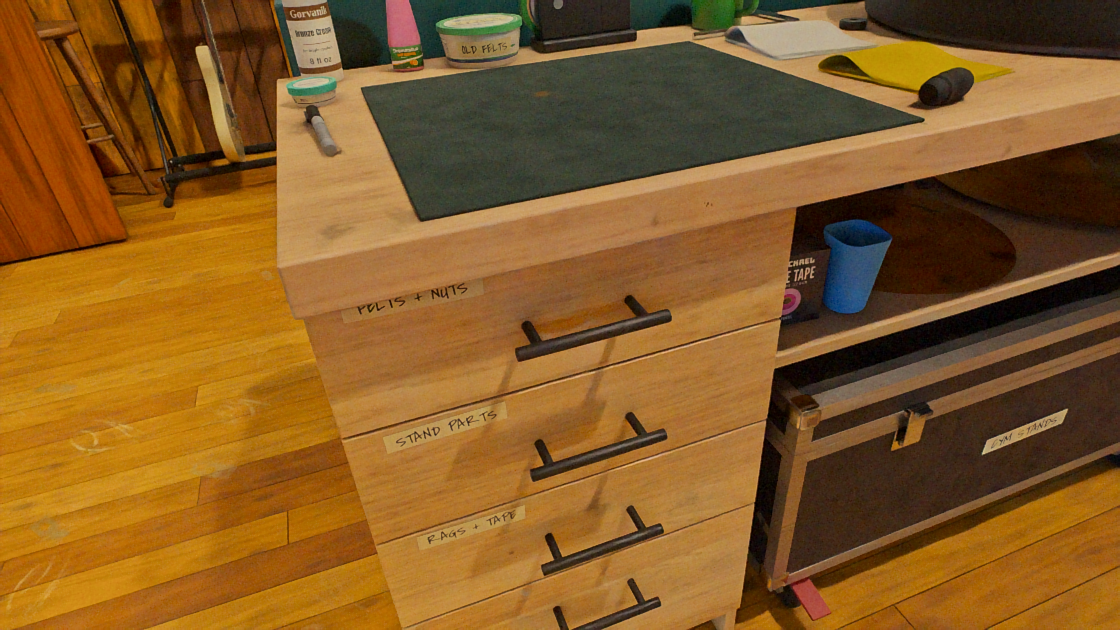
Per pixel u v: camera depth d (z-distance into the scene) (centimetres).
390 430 57.0
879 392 81.2
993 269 86.8
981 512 117.6
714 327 64.6
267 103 304.0
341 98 79.4
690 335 64.0
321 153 62.4
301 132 68.6
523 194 50.2
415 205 49.7
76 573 117.8
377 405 55.3
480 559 69.3
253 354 172.4
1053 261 88.3
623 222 51.3
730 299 63.5
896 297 83.2
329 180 56.3
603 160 55.4
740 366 68.7
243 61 292.5
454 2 96.7
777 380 83.2
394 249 45.8
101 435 148.7
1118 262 89.5
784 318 78.8
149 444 145.3
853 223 80.0
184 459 140.7
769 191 54.8
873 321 79.1
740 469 77.4
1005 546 111.5
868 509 94.6
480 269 49.0
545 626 79.2
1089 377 98.4
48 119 210.6
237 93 297.8
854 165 56.7
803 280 76.5
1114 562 107.7
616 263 56.7
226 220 247.5
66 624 109.2
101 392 162.2
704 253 59.6
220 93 257.3
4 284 214.0
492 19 89.9
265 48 293.0
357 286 46.2
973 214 101.1
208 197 268.4
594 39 95.3
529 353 52.7
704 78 76.0
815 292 77.9
